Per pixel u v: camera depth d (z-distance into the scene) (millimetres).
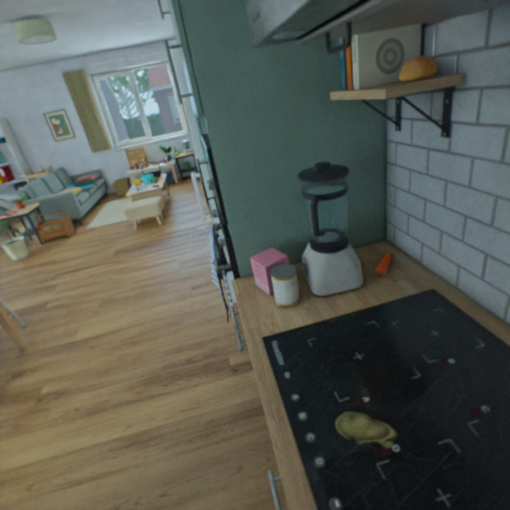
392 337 758
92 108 6173
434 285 908
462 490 466
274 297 994
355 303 900
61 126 6282
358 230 1157
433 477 488
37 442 1679
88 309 2810
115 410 1782
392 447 537
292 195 1052
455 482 477
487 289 767
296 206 1071
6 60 5111
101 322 2593
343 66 827
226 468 1399
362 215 1135
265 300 988
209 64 850
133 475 1439
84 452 1582
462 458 504
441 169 823
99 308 2793
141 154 6607
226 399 1726
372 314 841
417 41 760
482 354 670
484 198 713
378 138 1030
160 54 6132
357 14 361
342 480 506
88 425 1722
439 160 822
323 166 839
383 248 1142
